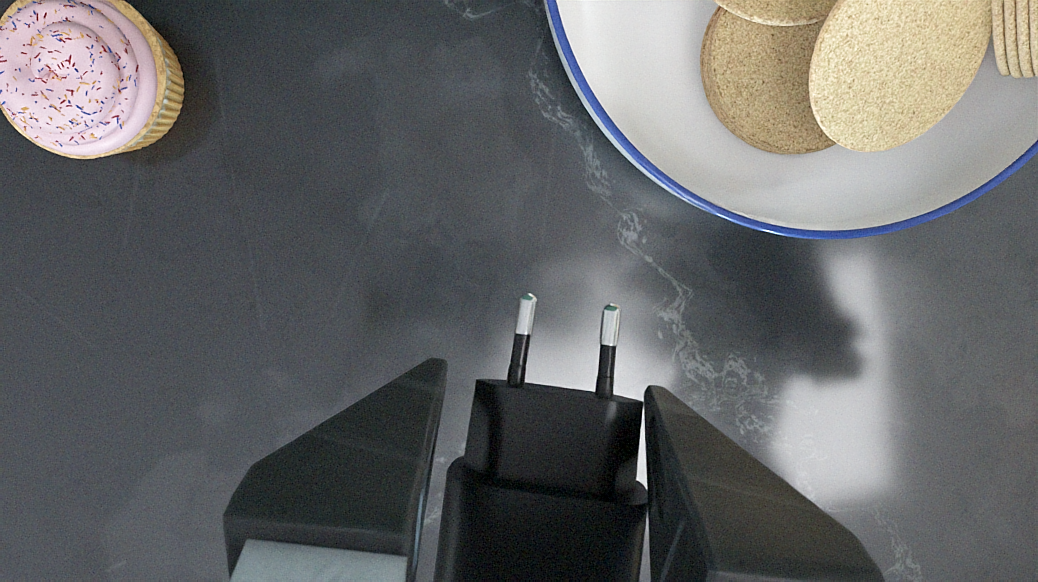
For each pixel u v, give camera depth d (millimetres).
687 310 340
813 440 352
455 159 325
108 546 336
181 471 334
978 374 353
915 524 360
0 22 277
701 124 318
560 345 338
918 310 347
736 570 110
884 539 360
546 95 324
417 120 322
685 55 315
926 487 358
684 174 313
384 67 318
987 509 362
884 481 357
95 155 285
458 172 326
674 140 316
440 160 325
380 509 111
